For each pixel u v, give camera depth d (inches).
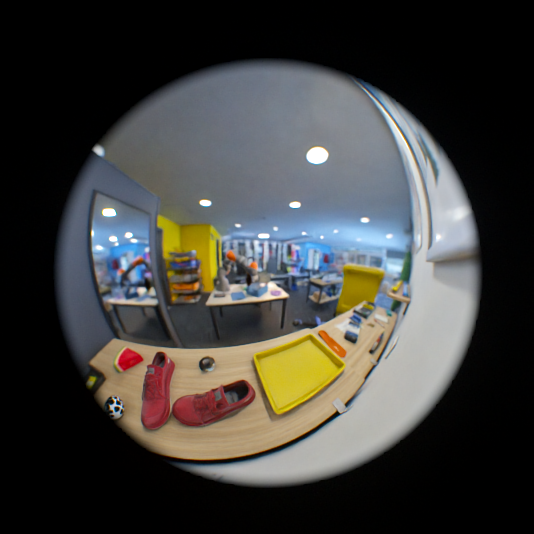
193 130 9.36
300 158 24.96
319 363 11.28
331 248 323.50
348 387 6.41
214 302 49.97
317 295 98.94
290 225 129.01
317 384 8.06
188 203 54.44
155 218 23.58
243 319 79.39
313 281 97.46
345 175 27.47
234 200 62.37
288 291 145.74
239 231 201.73
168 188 31.68
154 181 22.22
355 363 11.93
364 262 202.04
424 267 4.60
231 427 3.25
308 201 60.27
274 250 316.31
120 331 8.30
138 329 14.36
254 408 5.69
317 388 7.28
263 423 4.05
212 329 62.72
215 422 3.38
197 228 108.34
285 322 77.16
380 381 3.27
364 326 21.69
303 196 54.66
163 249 70.42
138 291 17.41
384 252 155.80
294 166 29.96
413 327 3.42
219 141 16.23
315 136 14.08
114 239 8.58
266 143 19.26
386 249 151.39
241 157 25.27
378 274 46.10
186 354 11.07
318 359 12.05
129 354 4.88
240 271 233.55
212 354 12.57
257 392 7.71
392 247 133.29
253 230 195.01
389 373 2.89
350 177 27.45
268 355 13.49
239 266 236.92
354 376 7.57
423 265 5.09
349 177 27.70
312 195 51.64
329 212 71.70
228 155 23.29
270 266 263.59
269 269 265.51
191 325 61.87
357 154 14.90
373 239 120.89
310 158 23.92
